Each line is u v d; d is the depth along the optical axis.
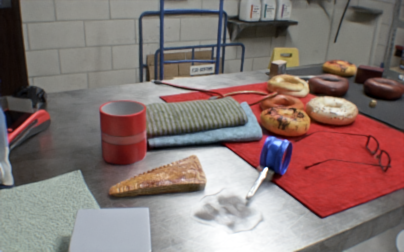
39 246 0.479
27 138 0.763
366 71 1.200
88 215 0.483
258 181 0.607
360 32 3.795
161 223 0.534
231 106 0.810
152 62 3.219
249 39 3.663
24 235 0.496
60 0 2.747
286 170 0.678
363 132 0.850
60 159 0.690
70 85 3.005
